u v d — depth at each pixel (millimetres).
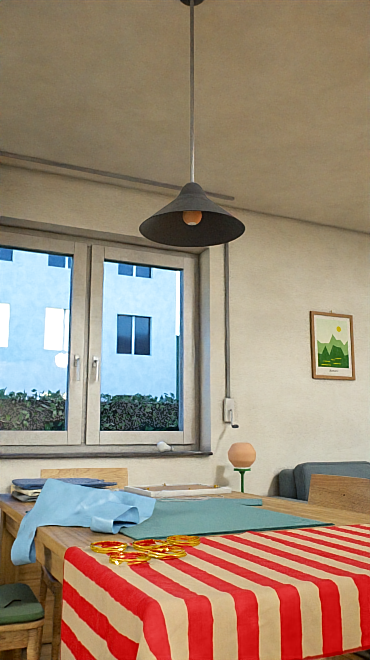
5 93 2542
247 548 1149
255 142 2966
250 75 2412
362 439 3980
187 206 1667
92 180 3415
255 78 2432
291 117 2731
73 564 1075
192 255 3809
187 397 3609
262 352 3744
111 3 2010
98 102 2610
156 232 1879
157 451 3490
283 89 2509
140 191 3551
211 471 3456
